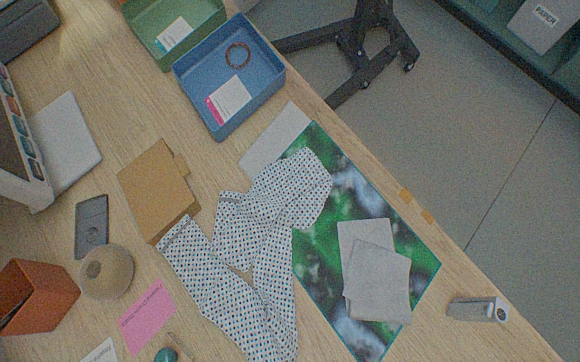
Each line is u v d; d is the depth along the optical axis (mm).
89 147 530
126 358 426
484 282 453
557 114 1585
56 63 616
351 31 1505
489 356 419
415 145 1538
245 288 450
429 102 1626
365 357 420
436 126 1574
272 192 501
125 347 431
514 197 1432
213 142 545
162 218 450
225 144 543
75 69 609
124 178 474
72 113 556
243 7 1818
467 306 392
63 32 645
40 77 604
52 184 507
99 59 617
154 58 569
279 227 479
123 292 443
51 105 563
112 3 672
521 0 1727
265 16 1868
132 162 484
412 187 1459
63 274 454
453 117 1591
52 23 628
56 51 627
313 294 451
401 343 426
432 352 422
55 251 481
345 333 431
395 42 1585
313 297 449
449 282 454
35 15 598
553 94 1623
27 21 593
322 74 1705
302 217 485
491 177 1469
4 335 364
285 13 1874
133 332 437
